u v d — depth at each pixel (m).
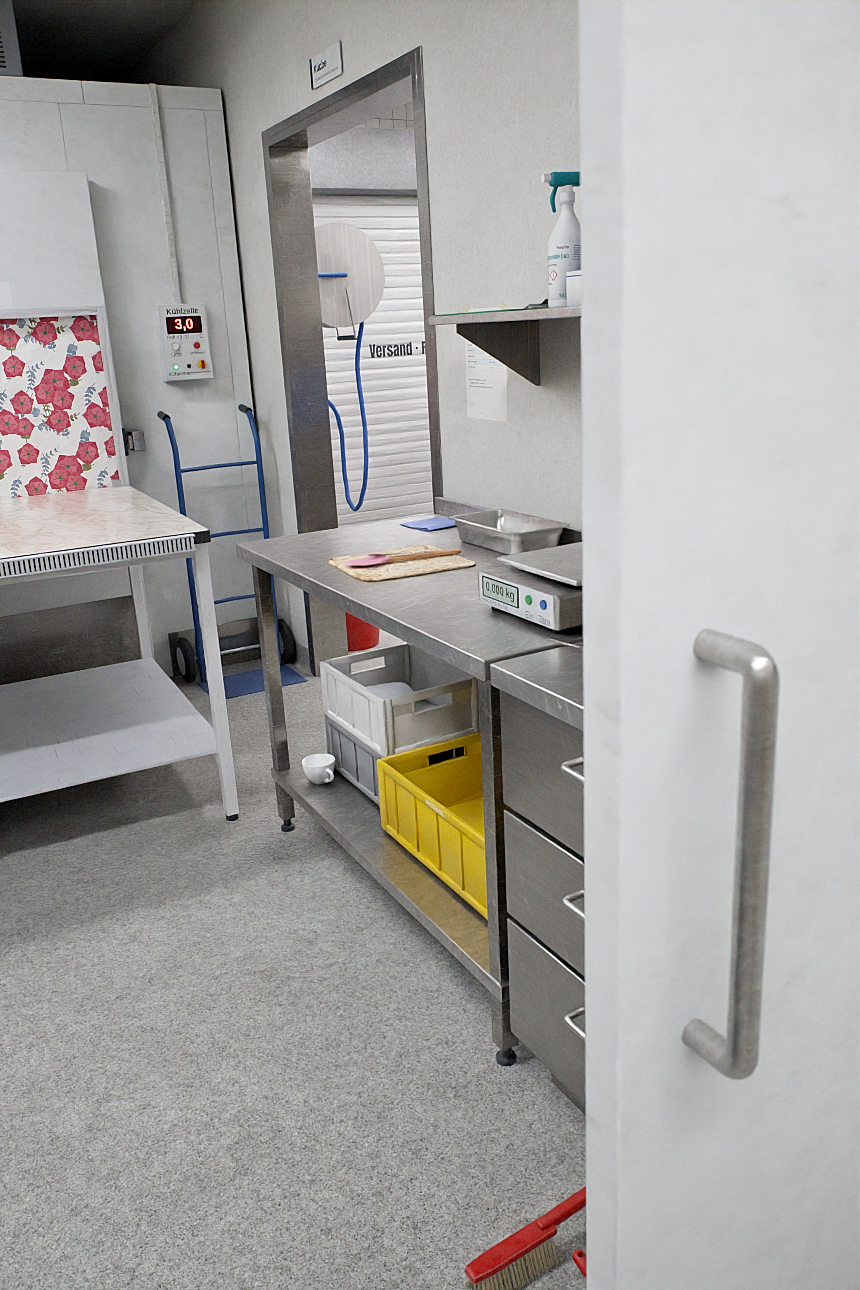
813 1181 0.877
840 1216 0.914
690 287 0.578
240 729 3.853
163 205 4.009
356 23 3.027
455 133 2.683
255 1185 1.776
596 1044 0.732
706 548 0.633
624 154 0.537
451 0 2.584
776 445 0.642
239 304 4.261
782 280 0.611
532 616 1.869
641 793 0.658
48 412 3.671
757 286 0.602
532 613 1.867
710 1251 0.825
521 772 1.698
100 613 4.192
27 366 3.602
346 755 2.863
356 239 4.363
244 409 4.262
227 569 4.515
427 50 2.723
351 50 3.085
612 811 0.659
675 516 0.614
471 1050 2.080
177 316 4.089
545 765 1.627
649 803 0.663
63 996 2.323
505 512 2.713
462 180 2.696
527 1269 1.590
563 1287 1.557
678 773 0.670
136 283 4.041
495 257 2.631
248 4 3.684
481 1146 1.834
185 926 2.576
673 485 0.608
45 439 3.688
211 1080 2.035
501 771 1.836
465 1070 2.024
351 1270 1.605
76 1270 1.630
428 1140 1.855
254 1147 1.860
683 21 0.534
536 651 1.771
